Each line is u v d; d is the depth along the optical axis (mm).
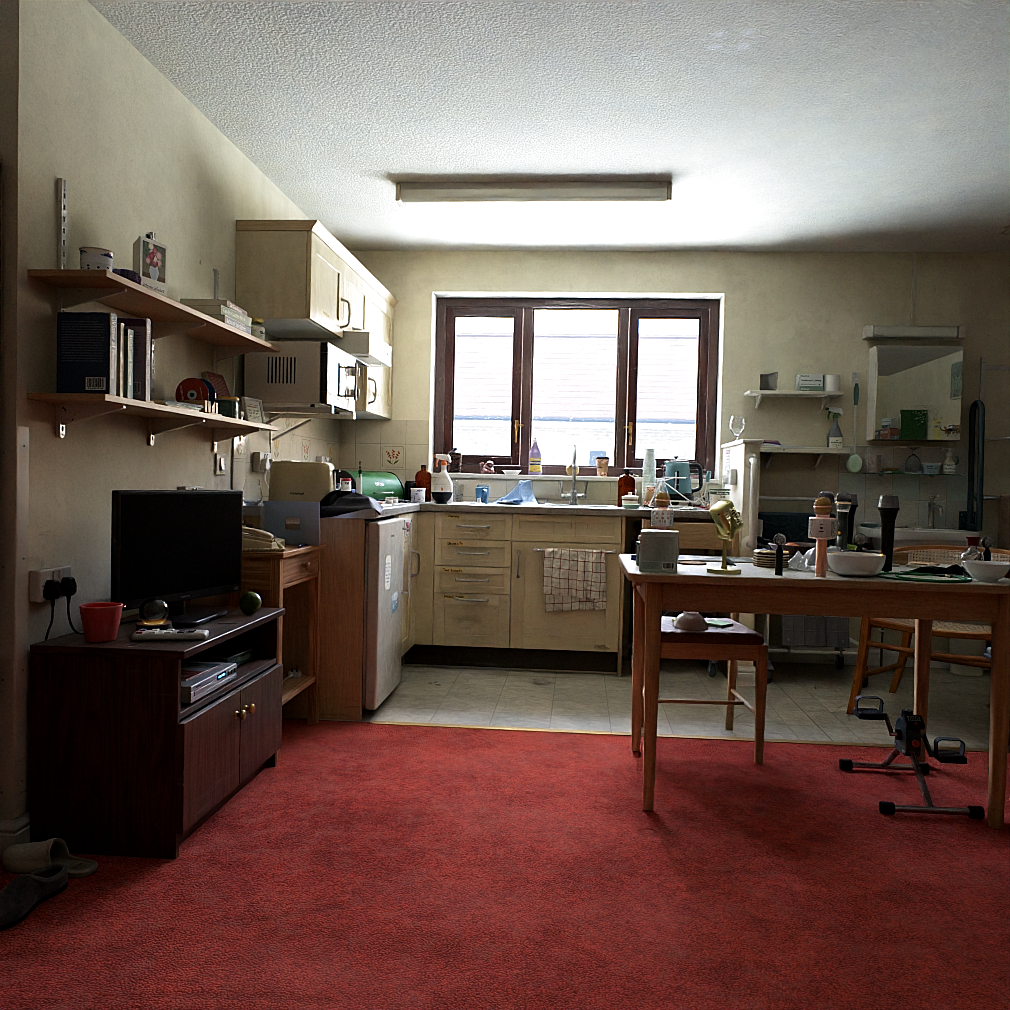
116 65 2712
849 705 3950
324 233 3770
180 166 3156
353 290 4357
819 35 2645
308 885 2184
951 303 5004
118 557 2499
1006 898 2201
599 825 2611
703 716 3869
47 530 2421
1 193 2261
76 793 2330
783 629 4561
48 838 2340
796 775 3107
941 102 3081
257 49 2813
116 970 1791
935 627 3864
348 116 3318
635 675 3319
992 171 3731
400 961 1849
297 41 2756
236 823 2562
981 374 4984
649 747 2721
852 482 5069
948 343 5011
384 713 3796
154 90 2953
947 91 2995
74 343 2363
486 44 2747
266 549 3113
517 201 4021
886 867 2366
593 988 1767
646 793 2727
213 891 2141
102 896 2102
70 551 2533
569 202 4014
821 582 2611
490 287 5212
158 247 2661
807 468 5093
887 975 1839
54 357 2432
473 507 4642
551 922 2028
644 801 2729
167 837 2313
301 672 3693
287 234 3651
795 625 4568
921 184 3909
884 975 1839
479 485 5242
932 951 1939
